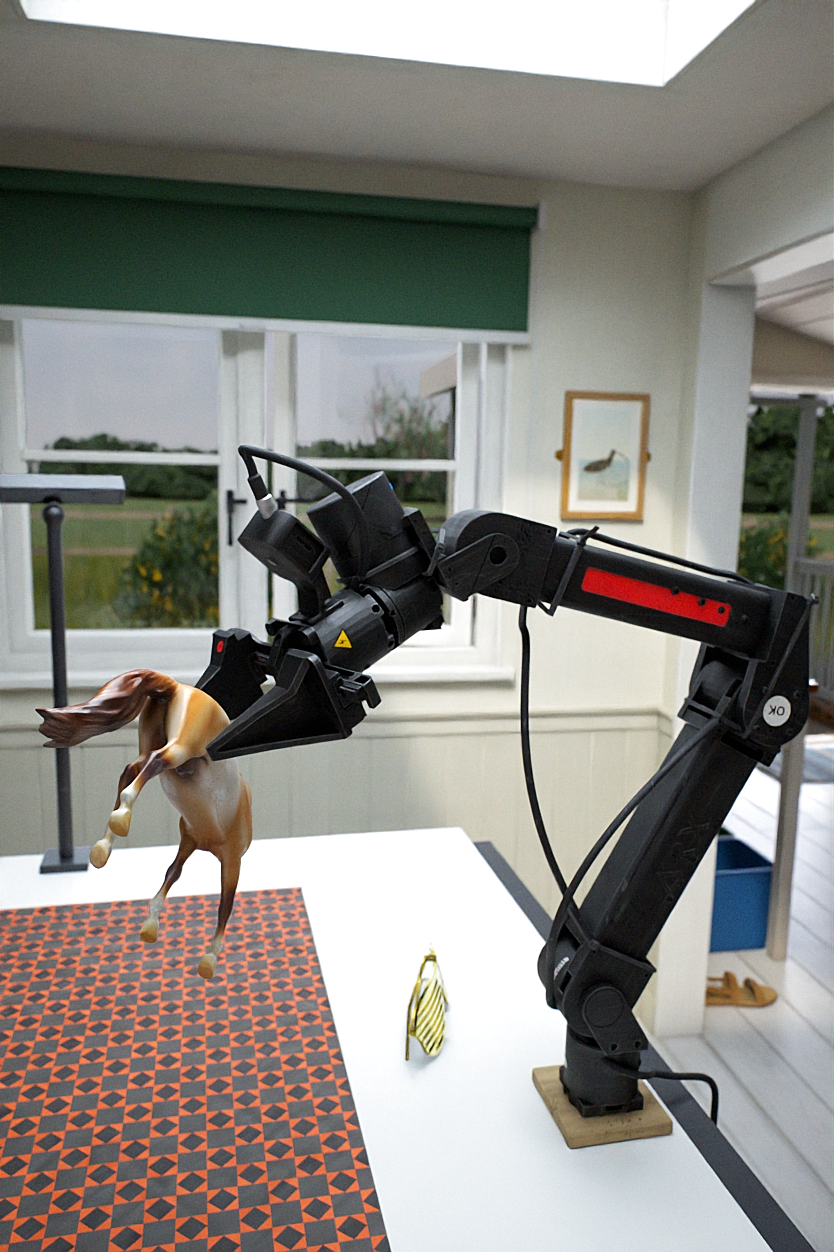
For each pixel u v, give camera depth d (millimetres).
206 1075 811
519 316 2157
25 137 1930
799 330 4775
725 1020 2507
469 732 2296
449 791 2315
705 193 2148
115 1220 652
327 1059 837
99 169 1965
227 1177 694
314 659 562
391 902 1152
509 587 664
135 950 1021
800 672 711
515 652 2299
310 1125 752
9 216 1932
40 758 2120
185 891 1170
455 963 1010
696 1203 680
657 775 670
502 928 1092
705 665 773
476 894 1180
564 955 753
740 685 720
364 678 576
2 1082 796
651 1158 724
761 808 4167
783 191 1826
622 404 2241
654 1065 845
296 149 1973
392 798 2291
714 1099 818
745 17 1359
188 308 2022
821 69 1542
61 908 1116
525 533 660
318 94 1688
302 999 933
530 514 2200
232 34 1465
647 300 2225
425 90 1660
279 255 2040
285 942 1046
